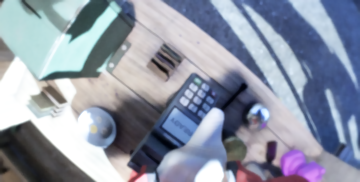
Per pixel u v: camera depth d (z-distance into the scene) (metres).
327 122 1.390
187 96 0.385
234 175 0.160
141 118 0.497
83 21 0.252
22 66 0.470
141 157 0.296
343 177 0.353
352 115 1.374
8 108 0.500
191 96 0.386
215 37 1.335
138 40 0.473
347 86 1.341
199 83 0.408
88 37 0.299
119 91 0.490
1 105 0.452
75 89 0.492
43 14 0.225
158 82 0.485
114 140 0.506
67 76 0.321
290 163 0.457
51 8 0.224
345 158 0.418
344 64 1.316
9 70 0.417
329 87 1.350
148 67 0.449
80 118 0.478
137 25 0.468
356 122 1.382
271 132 0.494
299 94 1.367
